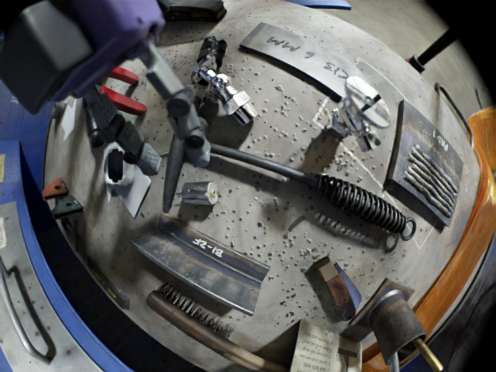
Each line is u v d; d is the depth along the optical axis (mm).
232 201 174
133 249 243
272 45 117
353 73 98
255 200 166
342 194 117
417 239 108
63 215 235
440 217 82
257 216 169
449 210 72
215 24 129
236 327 211
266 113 144
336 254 149
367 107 60
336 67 103
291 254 165
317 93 123
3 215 85
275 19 107
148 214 215
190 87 74
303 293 169
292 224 159
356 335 153
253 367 165
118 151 189
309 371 114
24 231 111
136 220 226
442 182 74
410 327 65
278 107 139
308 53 107
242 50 132
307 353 134
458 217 67
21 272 74
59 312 86
